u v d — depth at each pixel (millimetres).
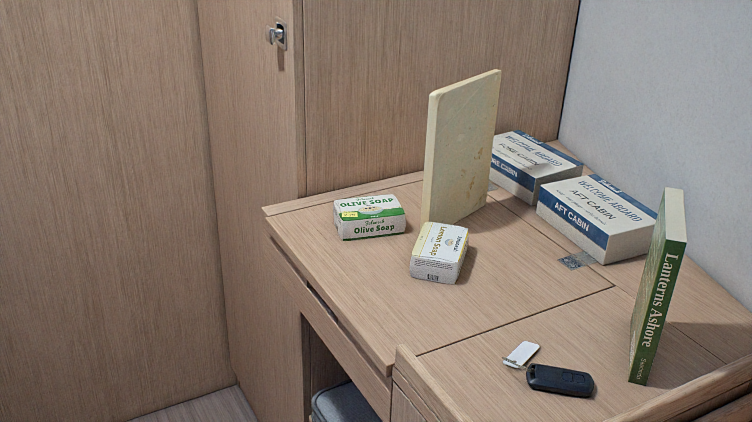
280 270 1059
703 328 855
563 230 1026
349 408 1206
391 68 1079
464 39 1119
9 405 1549
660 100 1022
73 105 1333
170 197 1512
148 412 1739
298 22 976
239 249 1465
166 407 1760
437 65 1117
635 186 1101
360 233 998
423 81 1118
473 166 1030
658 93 1025
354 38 1026
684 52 962
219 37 1270
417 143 1167
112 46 1320
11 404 1551
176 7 1343
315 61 1013
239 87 1233
